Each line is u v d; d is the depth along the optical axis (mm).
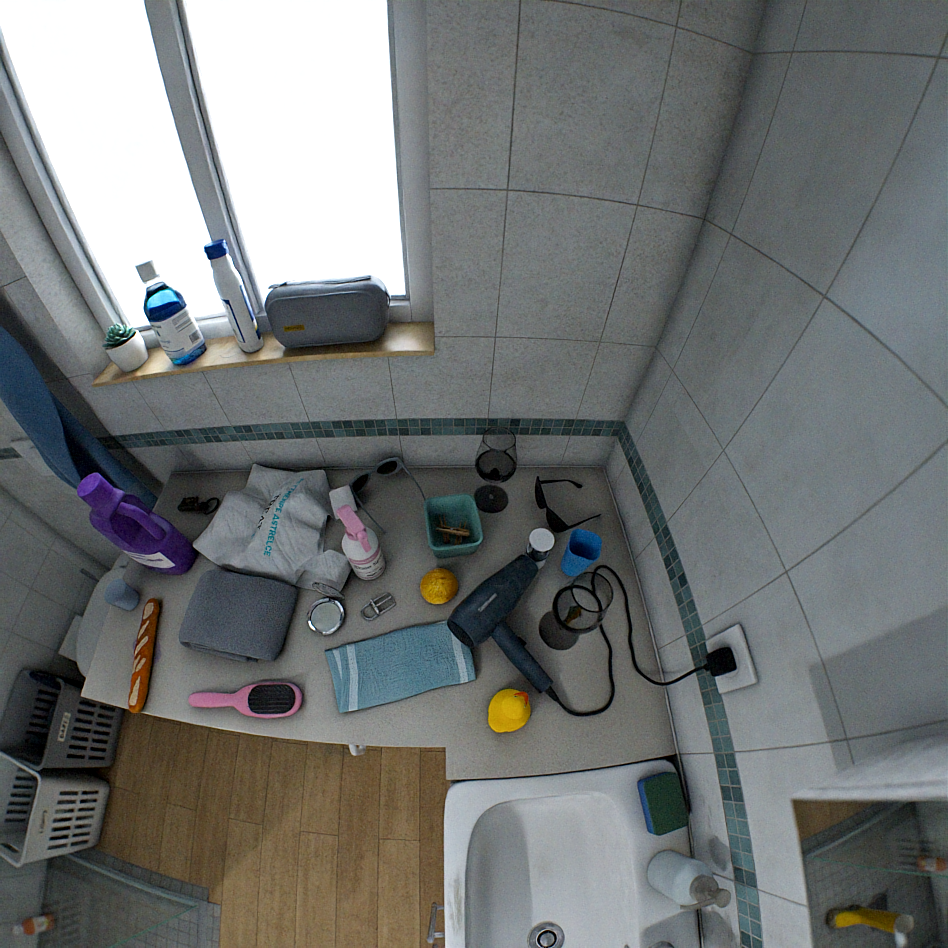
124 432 775
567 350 657
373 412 776
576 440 854
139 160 414
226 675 604
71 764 866
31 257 420
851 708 240
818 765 260
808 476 325
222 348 669
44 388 545
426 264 614
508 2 242
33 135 306
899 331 200
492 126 367
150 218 502
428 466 916
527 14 252
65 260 493
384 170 502
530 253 513
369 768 1196
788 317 329
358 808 1104
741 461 438
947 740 129
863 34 116
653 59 277
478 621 604
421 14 295
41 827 651
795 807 168
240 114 397
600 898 461
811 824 150
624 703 587
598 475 911
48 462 663
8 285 422
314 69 361
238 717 560
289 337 610
